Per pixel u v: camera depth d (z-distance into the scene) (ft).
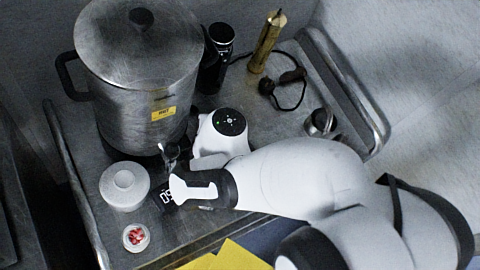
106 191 2.765
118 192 2.774
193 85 2.455
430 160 3.632
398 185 1.379
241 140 2.311
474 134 3.134
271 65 4.020
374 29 3.697
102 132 2.836
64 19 2.781
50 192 4.186
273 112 3.759
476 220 3.398
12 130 3.242
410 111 3.646
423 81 3.401
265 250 5.898
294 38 4.250
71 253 4.009
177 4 2.340
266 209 1.680
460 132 3.243
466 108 3.119
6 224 2.494
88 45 2.059
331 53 4.372
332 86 4.556
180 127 2.818
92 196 3.017
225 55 3.092
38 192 3.379
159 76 2.077
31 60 2.984
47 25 2.755
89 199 3.002
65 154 2.856
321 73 4.659
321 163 1.329
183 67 2.143
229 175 1.752
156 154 2.966
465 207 3.455
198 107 3.593
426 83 3.381
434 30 3.137
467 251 1.222
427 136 3.567
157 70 2.078
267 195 1.565
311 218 1.431
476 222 3.405
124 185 2.758
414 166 3.837
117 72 2.028
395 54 3.575
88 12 2.163
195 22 2.316
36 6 2.567
